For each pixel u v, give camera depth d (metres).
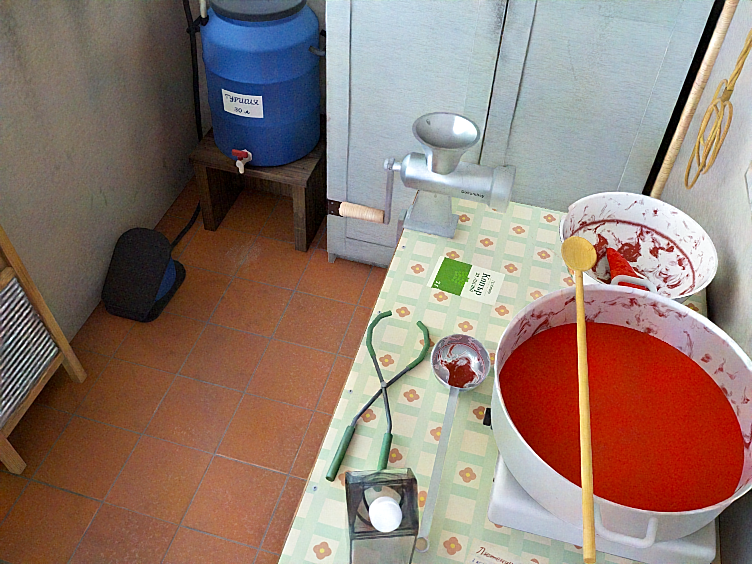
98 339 2.072
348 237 2.215
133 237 2.138
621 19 1.548
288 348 2.083
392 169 1.205
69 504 1.719
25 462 1.789
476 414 1.000
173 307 2.170
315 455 1.846
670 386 0.913
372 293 2.250
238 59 1.917
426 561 0.852
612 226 1.224
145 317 2.115
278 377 2.010
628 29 1.559
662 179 1.567
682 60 1.566
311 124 2.160
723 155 1.313
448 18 1.652
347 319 2.171
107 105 1.976
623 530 0.765
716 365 0.913
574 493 0.751
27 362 1.760
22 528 1.670
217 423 1.898
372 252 2.225
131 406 1.920
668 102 1.642
